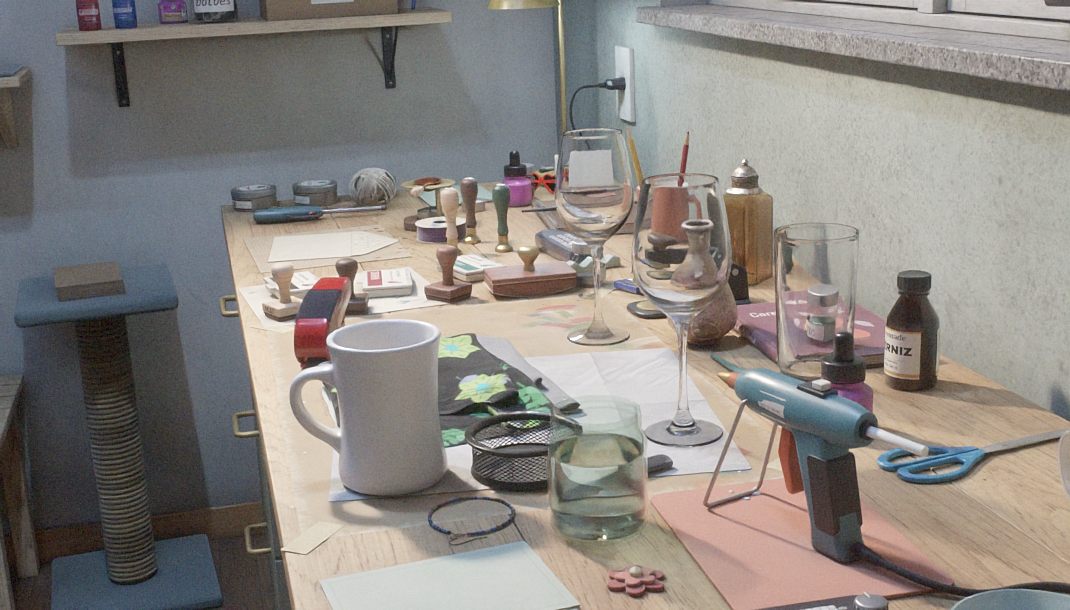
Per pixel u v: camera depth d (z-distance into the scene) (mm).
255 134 2617
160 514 2755
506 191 1845
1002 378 1282
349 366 1038
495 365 1270
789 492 955
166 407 2710
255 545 2758
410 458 1057
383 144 2681
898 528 971
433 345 1051
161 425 2717
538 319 1534
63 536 2715
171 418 2719
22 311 2291
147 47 2530
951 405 1210
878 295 1503
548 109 2743
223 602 2525
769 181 1757
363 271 1732
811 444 916
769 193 1761
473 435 1103
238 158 2621
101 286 2357
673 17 1949
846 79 1522
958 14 1452
